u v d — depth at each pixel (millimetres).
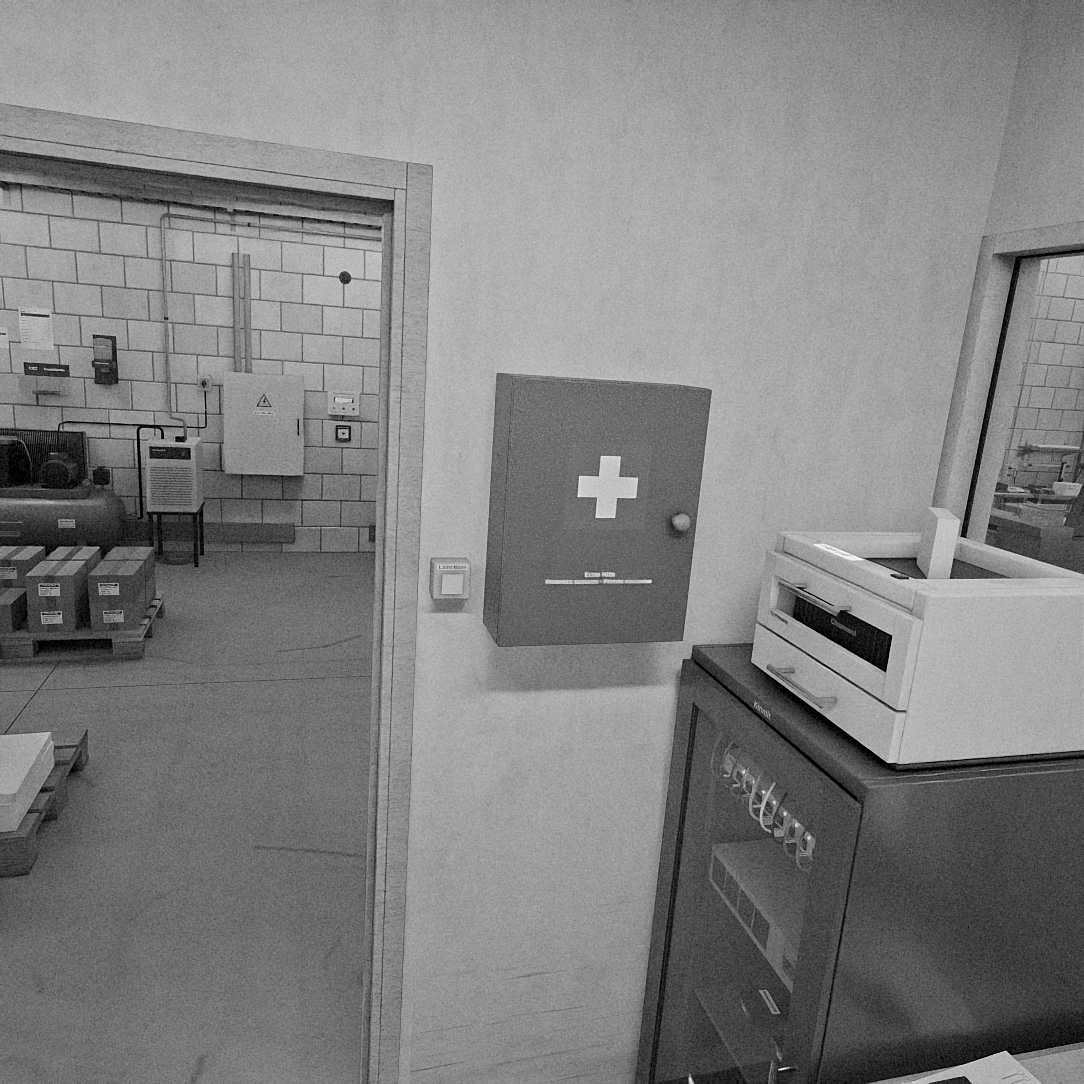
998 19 1672
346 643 5093
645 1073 1978
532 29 1442
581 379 1529
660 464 1542
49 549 6589
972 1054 1437
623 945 1979
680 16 1504
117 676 4393
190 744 3737
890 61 1632
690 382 1679
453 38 1412
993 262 1756
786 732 1437
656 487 1551
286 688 4391
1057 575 1418
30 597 4494
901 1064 1394
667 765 1890
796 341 1722
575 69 1477
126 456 6576
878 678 1286
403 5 1380
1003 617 1255
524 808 1814
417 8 1387
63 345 6284
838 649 1385
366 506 7183
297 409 6649
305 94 1372
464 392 1560
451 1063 1924
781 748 1416
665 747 1877
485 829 1800
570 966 1951
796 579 1501
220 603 5662
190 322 6470
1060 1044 1494
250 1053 2179
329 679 4544
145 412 6537
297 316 6668
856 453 1827
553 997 1959
